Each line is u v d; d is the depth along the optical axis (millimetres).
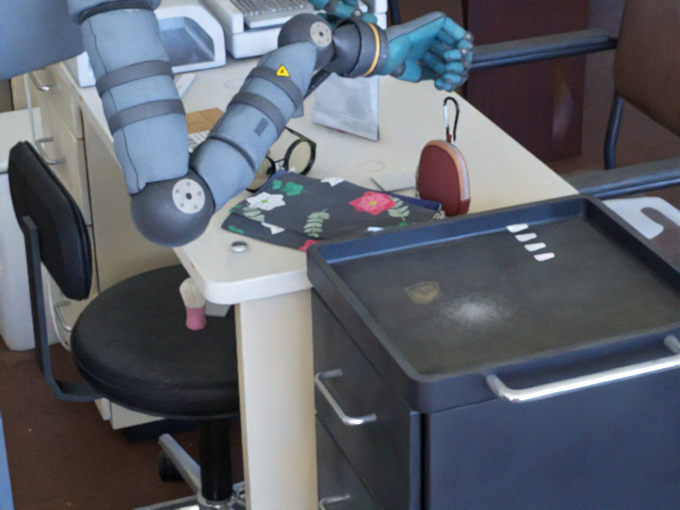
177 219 1599
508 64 2776
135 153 1606
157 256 2795
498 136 2227
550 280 1823
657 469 1750
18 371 3191
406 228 1888
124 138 1613
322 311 1833
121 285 2548
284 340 1945
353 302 1733
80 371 2390
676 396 1716
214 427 2515
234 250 1931
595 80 4523
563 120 4004
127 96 1608
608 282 1817
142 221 1609
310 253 1836
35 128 3224
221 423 2517
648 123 4242
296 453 2020
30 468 2893
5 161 3084
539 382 1637
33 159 2281
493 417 1640
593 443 1702
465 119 2283
